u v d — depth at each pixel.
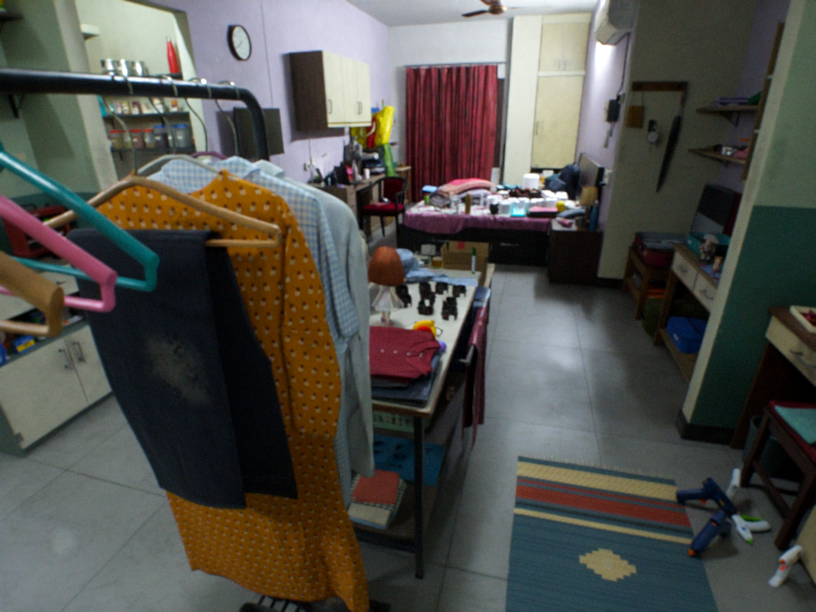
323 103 4.603
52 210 2.216
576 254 4.015
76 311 2.451
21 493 1.838
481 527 1.682
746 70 3.076
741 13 3.009
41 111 2.119
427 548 1.601
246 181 0.634
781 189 1.607
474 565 1.535
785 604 1.360
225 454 0.732
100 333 0.678
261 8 3.969
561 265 4.091
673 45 3.195
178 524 1.018
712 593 1.408
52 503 1.791
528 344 3.048
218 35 3.475
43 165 2.250
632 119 3.408
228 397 0.736
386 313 1.625
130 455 2.065
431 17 6.633
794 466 1.922
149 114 3.899
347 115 5.147
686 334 2.617
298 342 0.708
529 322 3.376
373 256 1.543
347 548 0.900
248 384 0.720
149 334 0.663
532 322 3.375
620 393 2.487
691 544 1.536
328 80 4.593
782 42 1.505
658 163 3.532
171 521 1.716
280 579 0.981
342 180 5.157
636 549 1.569
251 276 0.680
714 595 1.402
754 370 1.897
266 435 0.757
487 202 5.065
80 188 2.244
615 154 3.622
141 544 1.617
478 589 1.453
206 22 3.331
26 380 2.007
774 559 1.509
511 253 4.642
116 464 2.009
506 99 7.262
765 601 1.373
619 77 3.760
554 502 1.780
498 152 7.620
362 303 0.814
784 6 2.602
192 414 0.708
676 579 1.457
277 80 4.347
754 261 1.729
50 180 0.404
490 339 3.126
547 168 7.873
